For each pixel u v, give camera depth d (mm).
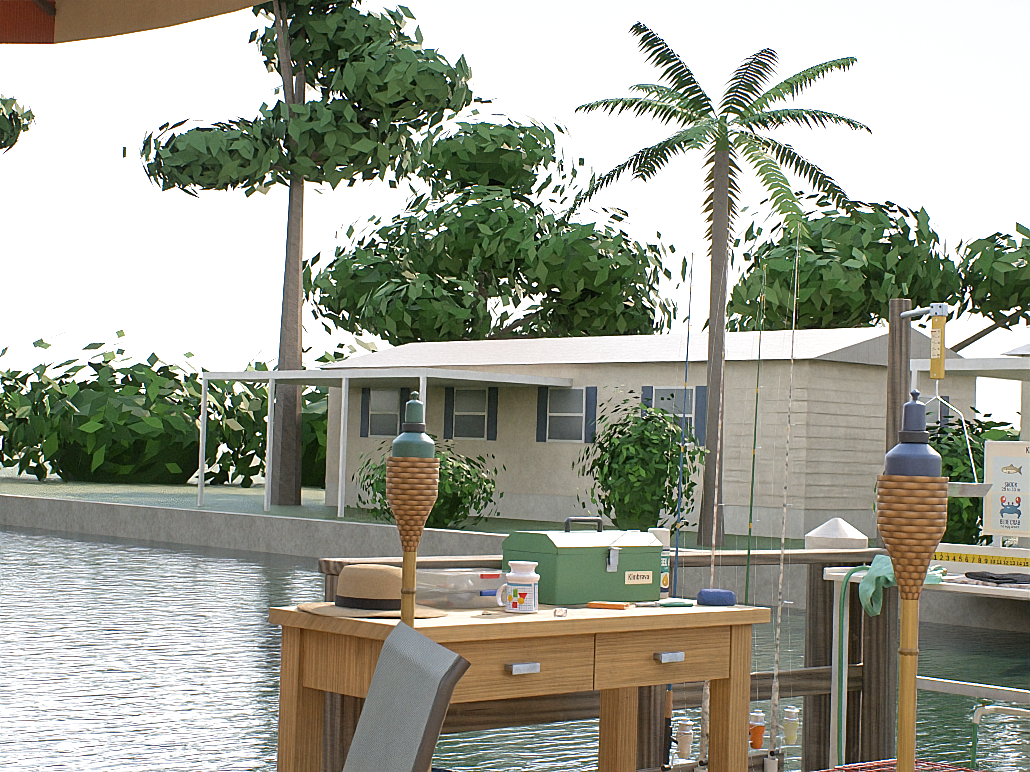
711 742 5062
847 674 6428
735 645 5036
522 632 4434
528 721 5378
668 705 5551
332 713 4817
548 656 4552
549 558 4956
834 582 6103
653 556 5195
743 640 5059
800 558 6066
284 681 4584
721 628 4999
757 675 6093
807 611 6556
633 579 5138
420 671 2870
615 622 4655
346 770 3108
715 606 5077
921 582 2819
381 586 4481
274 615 4578
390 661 3080
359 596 4484
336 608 4494
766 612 5065
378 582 4481
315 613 4441
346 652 4432
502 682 4446
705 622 4891
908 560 2807
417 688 2850
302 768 4554
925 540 2795
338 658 4454
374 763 2968
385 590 4483
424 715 2702
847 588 6093
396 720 2922
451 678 2646
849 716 6471
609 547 5073
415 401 3711
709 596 5097
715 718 5056
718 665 4990
